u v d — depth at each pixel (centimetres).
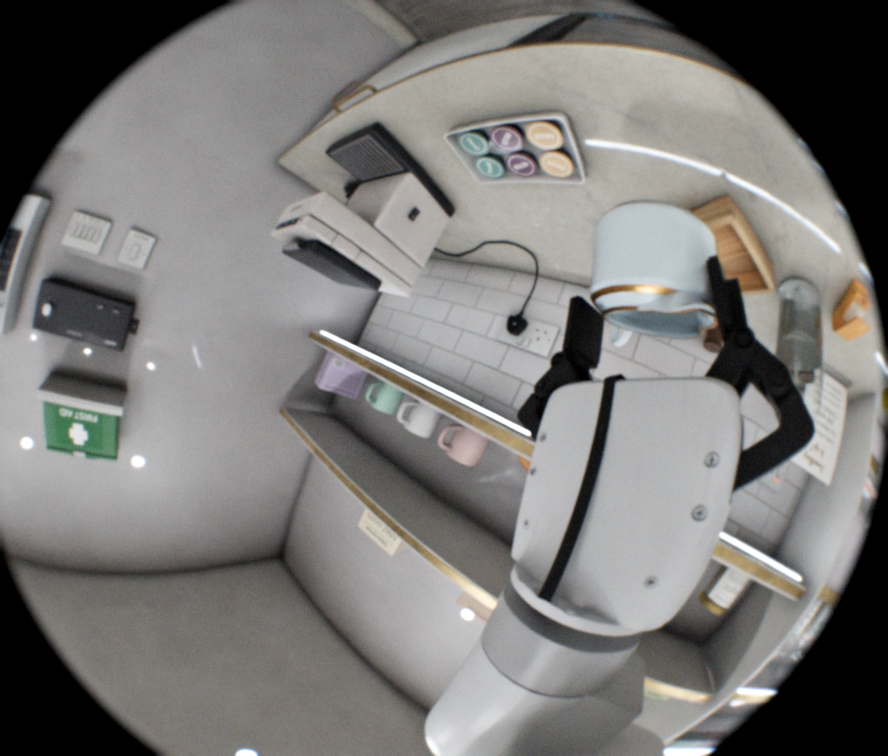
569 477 10.6
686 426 6.9
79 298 22.9
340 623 87.0
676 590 5.0
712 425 6.0
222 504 81.0
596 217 34.8
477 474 69.6
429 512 62.7
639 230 9.2
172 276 44.9
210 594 70.0
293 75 31.3
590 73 9.8
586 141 20.7
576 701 5.2
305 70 31.9
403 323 89.9
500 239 58.2
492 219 51.2
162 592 53.9
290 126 44.1
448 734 6.4
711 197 15.4
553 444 12.3
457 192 46.0
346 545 90.4
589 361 15.2
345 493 94.1
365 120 29.8
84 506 33.7
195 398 63.0
